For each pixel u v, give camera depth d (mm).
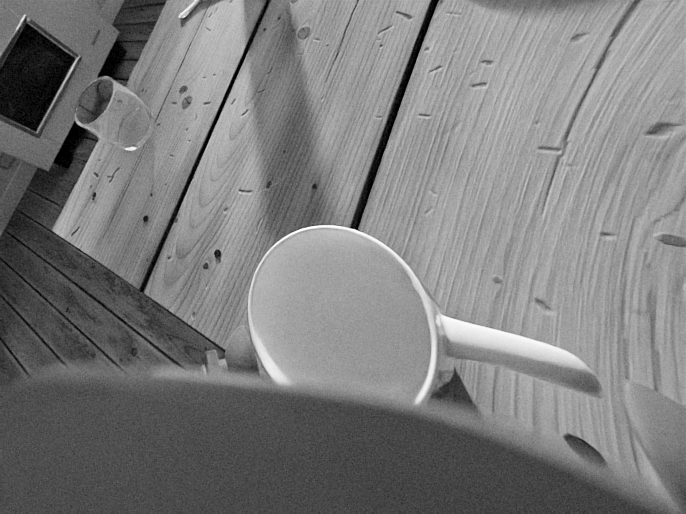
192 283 333
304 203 304
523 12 276
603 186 221
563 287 213
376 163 289
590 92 240
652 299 203
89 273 1502
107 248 413
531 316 213
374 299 247
